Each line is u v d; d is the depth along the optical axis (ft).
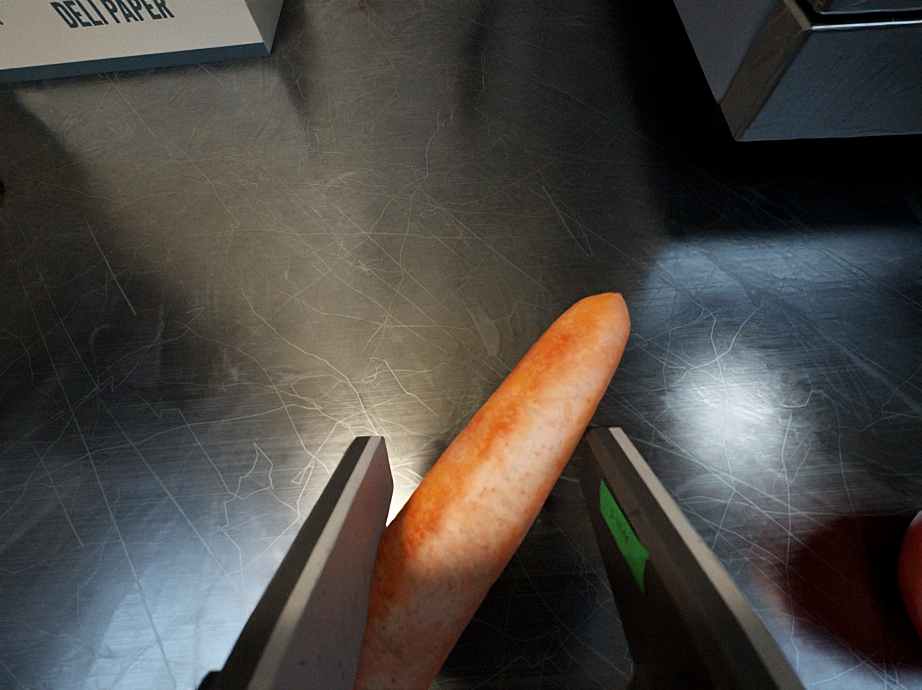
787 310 0.531
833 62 0.426
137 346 0.561
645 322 0.534
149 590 0.425
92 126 0.796
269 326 0.564
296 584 0.180
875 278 0.545
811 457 0.448
